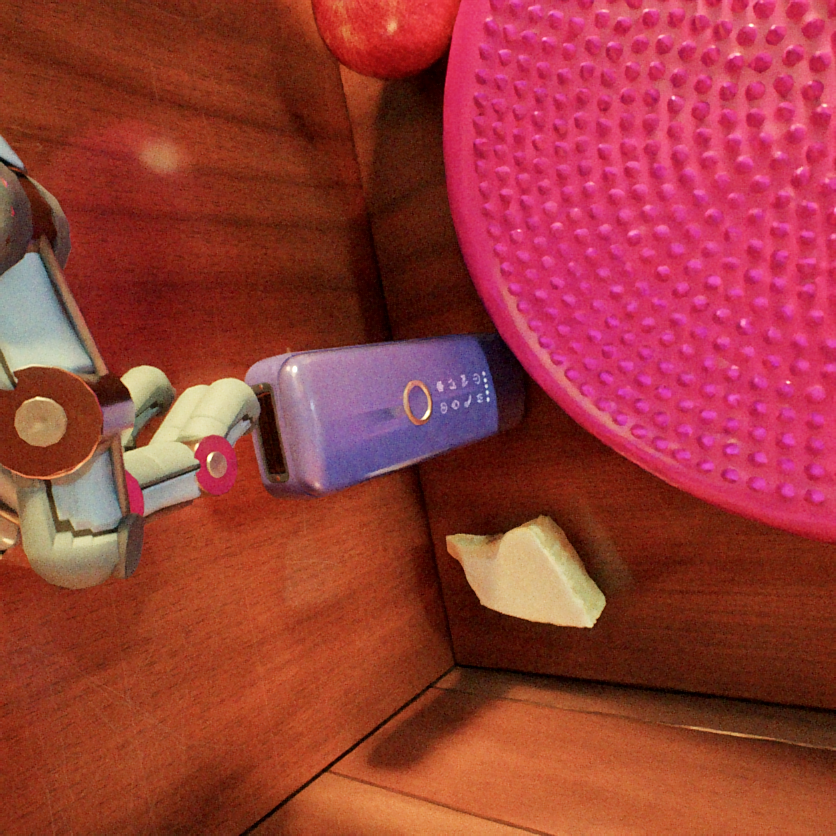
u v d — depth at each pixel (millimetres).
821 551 278
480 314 362
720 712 306
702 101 252
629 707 326
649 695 333
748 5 240
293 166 361
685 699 323
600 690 348
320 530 339
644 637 330
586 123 274
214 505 293
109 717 246
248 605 300
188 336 295
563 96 274
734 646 304
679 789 259
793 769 257
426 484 402
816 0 229
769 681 297
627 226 273
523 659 376
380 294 404
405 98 372
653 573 323
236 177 329
